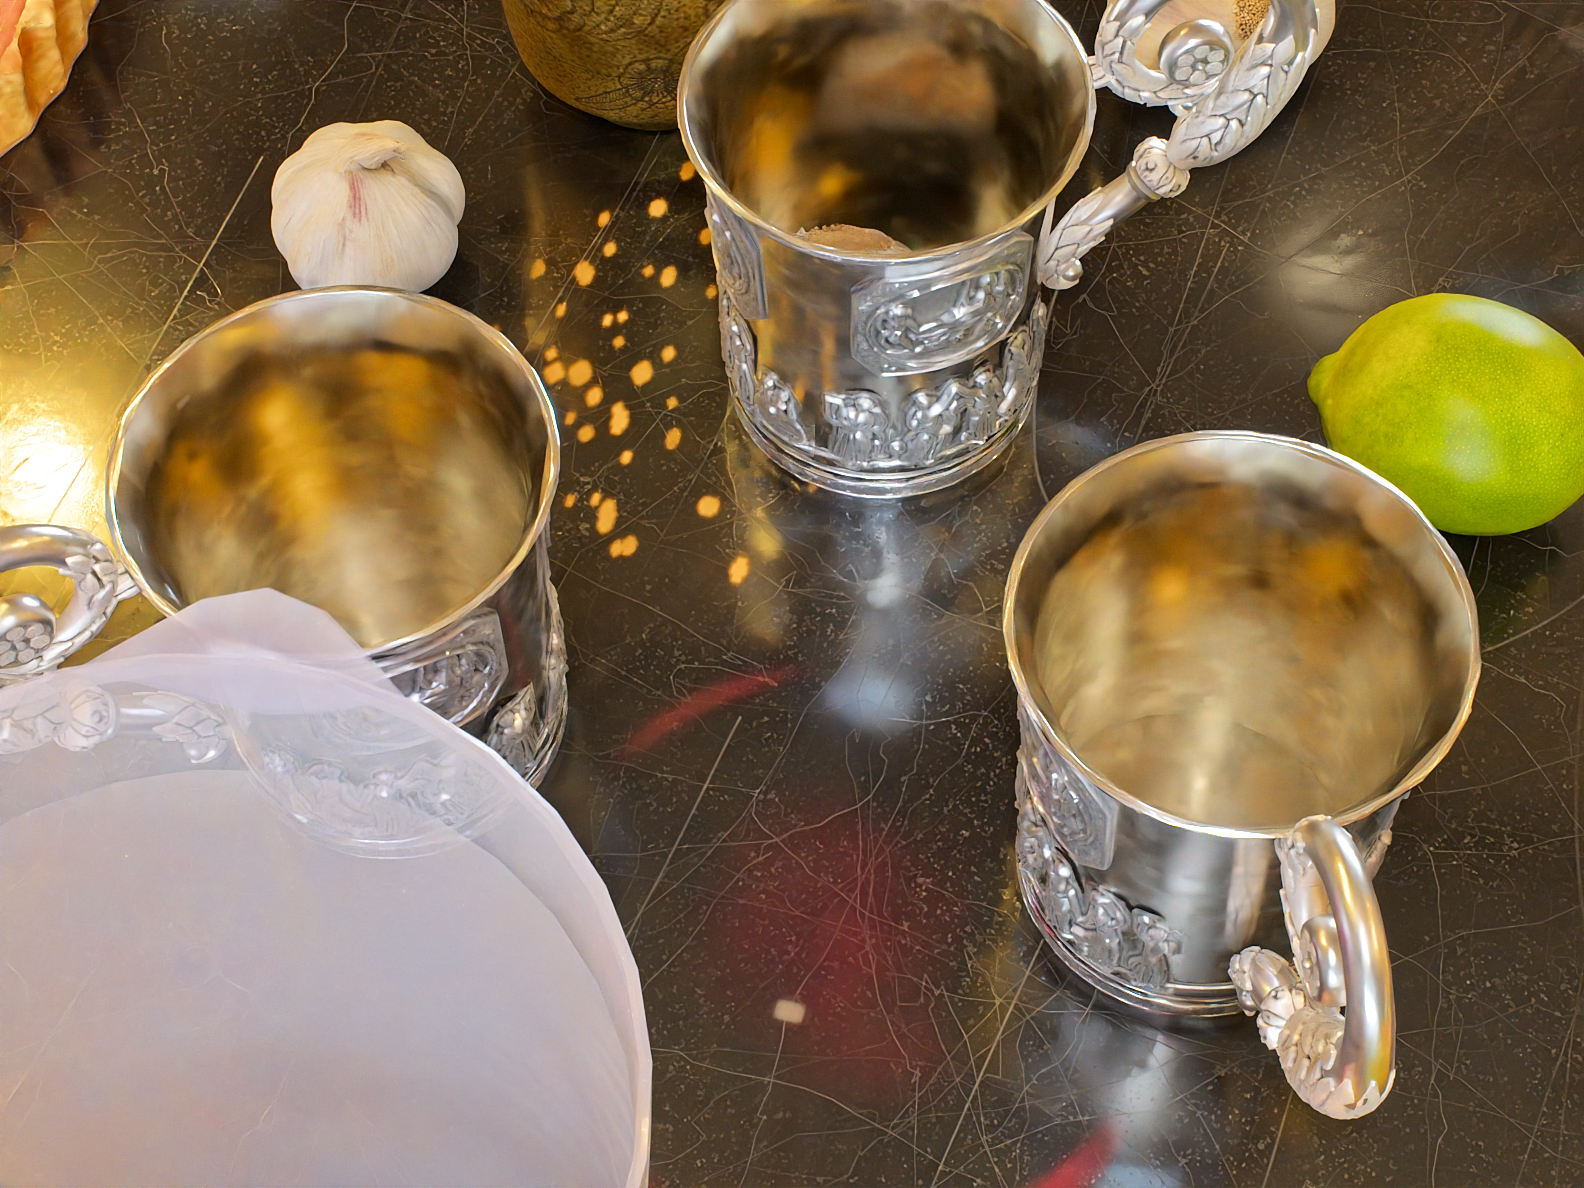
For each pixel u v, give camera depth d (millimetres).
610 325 719
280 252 734
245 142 754
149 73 768
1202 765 646
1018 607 551
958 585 675
